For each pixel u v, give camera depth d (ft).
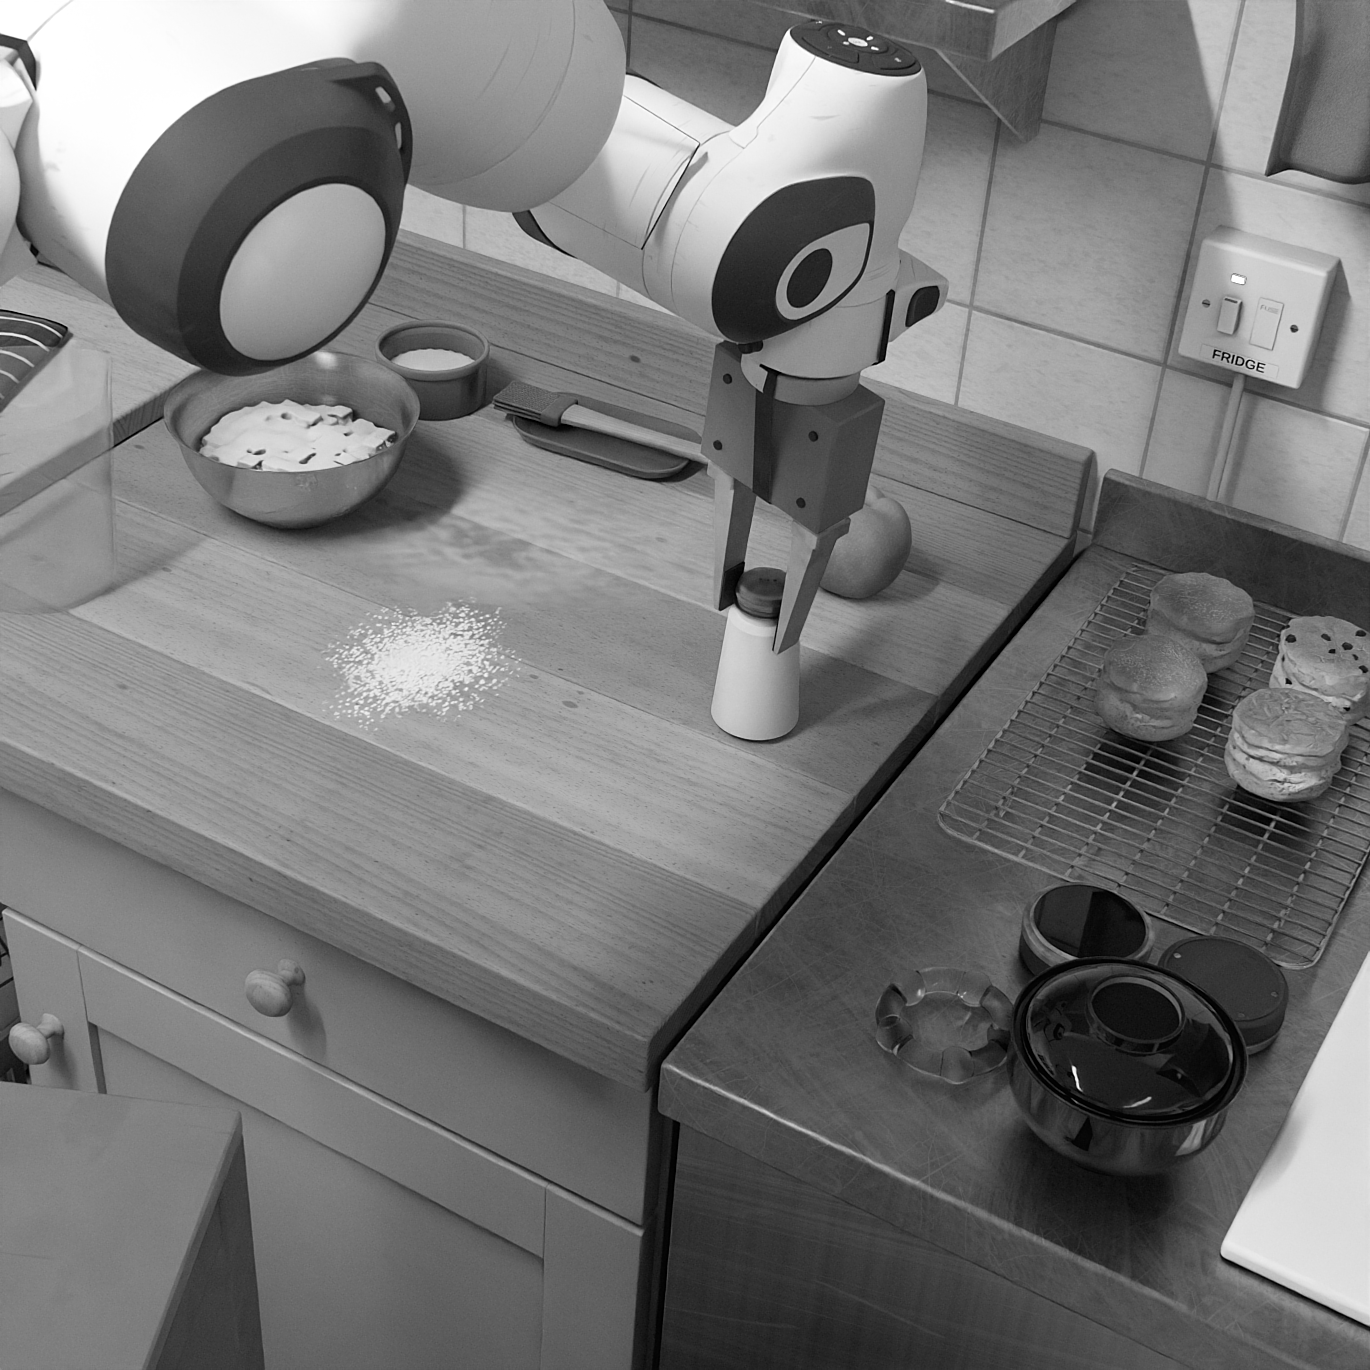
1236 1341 3.356
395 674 4.602
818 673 4.709
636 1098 4.067
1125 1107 3.395
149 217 2.199
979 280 5.066
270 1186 4.974
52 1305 3.189
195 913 4.513
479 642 4.724
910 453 5.332
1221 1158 3.642
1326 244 4.598
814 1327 4.007
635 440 5.364
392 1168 4.624
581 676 4.643
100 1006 4.905
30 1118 3.477
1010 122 4.609
